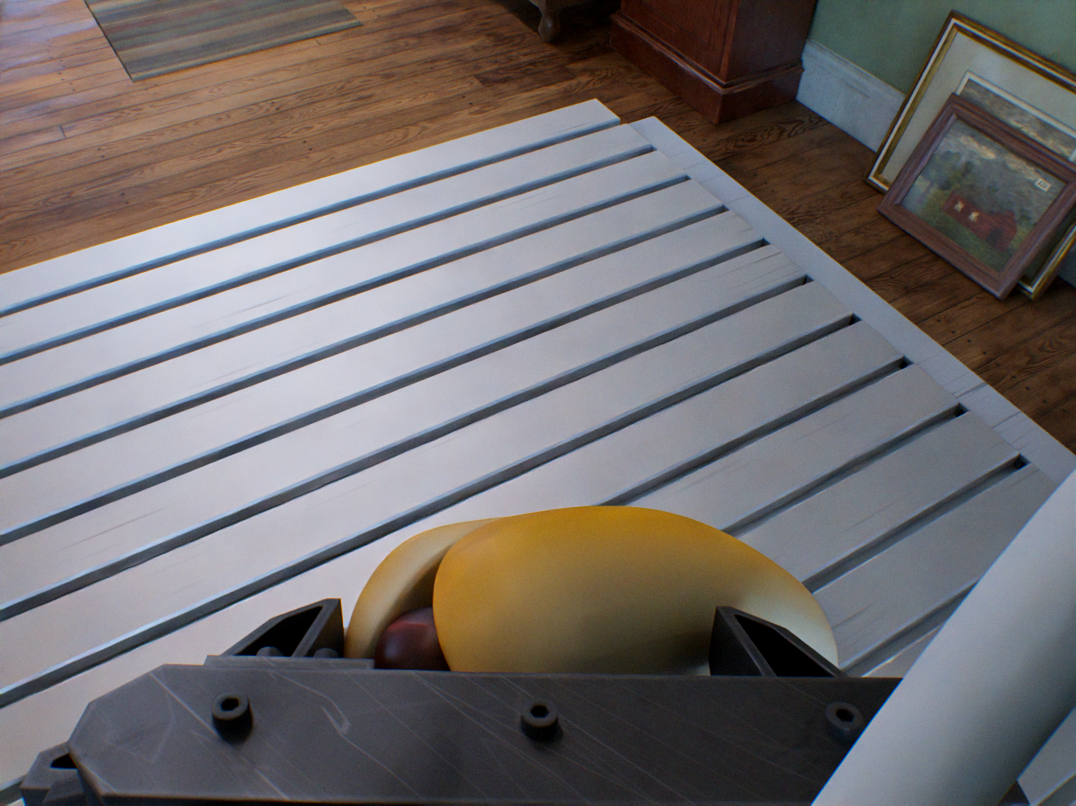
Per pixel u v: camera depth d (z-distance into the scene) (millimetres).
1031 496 527
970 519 515
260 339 601
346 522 504
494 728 112
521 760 108
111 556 485
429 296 634
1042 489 530
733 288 647
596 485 526
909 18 1902
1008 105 1735
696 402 572
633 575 179
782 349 615
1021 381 1600
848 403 574
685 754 109
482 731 111
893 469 538
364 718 112
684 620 186
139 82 2243
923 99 1874
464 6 2566
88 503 513
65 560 483
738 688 119
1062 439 1509
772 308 634
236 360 588
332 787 103
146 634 461
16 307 622
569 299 635
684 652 187
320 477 528
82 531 496
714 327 619
